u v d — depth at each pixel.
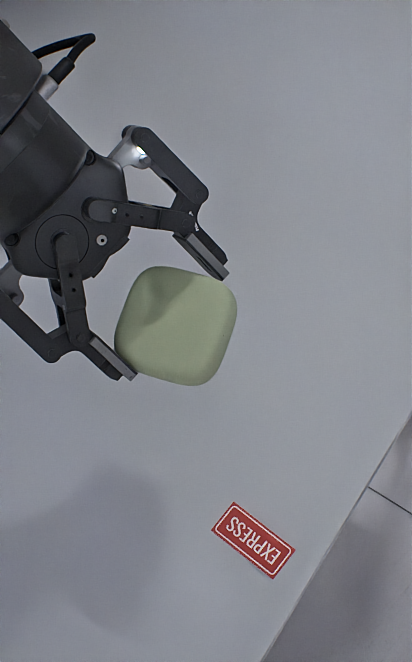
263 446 0.736
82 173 0.632
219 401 0.746
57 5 0.855
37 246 0.632
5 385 0.748
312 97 0.830
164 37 0.846
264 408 0.745
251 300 0.772
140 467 0.730
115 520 0.717
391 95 0.831
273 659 1.391
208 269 0.683
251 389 0.749
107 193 0.640
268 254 0.784
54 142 0.601
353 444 0.737
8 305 0.633
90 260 0.646
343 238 0.790
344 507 0.722
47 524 0.716
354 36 0.849
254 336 0.763
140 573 0.706
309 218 0.795
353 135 0.819
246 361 0.756
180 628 0.694
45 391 0.747
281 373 0.754
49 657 0.687
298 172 0.808
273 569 0.707
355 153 0.814
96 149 0.812
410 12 0.858
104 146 0.813
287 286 0.776
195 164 0.809
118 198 0.643
